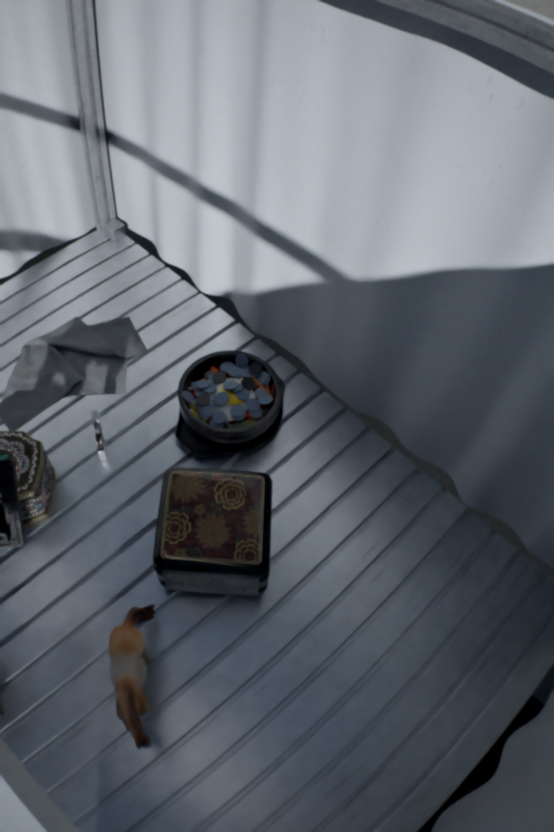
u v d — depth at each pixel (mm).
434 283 819
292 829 693
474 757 760
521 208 634
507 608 907
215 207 1090
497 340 783
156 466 1035
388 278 862
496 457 895
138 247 1369
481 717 798
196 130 980
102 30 985
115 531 958
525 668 845
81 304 1253
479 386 865
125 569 921
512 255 681
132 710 660
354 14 623
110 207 1346
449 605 910
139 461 1038
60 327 1199
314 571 951
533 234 639
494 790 657
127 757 744
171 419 1093
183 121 1000
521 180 613
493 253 707
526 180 607
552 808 447
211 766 756
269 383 1086
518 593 923
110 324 1212
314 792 729
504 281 714
